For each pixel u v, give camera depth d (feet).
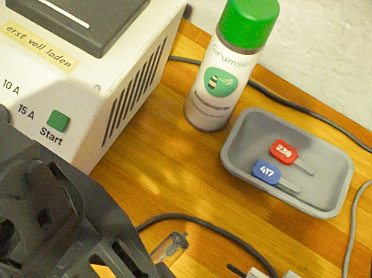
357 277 2.273
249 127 2.519
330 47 2.793
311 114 2.640
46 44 1.941
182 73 2.618
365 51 2.722
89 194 1.336
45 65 1.897
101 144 2.143
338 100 2.959
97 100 1.874
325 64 2.868
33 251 1.064
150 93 2.464
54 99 1.894
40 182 0.996
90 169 2.189
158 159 2.357
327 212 2.308
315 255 2.284
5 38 1.919
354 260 2.310
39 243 1.066
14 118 1.917
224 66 2.212
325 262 2.277
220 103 2.348
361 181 2.520
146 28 2.076
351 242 2.331
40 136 1.909
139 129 2.412
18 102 1.912
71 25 1.927
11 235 1.080
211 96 2.331
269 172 2.405
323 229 2.353
